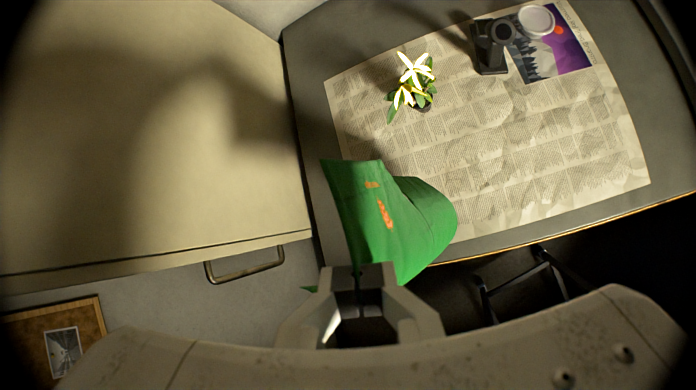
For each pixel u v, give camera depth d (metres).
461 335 0.053
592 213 0.261
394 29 0.407
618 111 0.229
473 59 0.343
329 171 0.107
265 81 0.494
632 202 0.224
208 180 0.321
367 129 0.436
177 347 0.055
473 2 0.332
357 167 0.143
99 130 0.183
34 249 0.109
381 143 0.424
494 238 0.339
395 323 0.084
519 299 1.008
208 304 0.774
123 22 0.204
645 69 0.194
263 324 0.972
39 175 0.121
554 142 0.289
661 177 0.195
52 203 0.131
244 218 0.368
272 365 0.051
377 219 0.135
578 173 0.271
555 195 0.291
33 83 0.113
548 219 0.297
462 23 0.345
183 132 0.294
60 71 0.138
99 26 0.174
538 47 0.287
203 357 0.052
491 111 0.336
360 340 1.427
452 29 0.355
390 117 0.342
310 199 0.548
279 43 0.599
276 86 0.528
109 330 0.436
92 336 0.382
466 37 0.345
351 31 0.451
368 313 0.092
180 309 0.669
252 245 0.370
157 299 0.608
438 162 0.379
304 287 0.180
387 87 0.417
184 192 0.281
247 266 1.000
